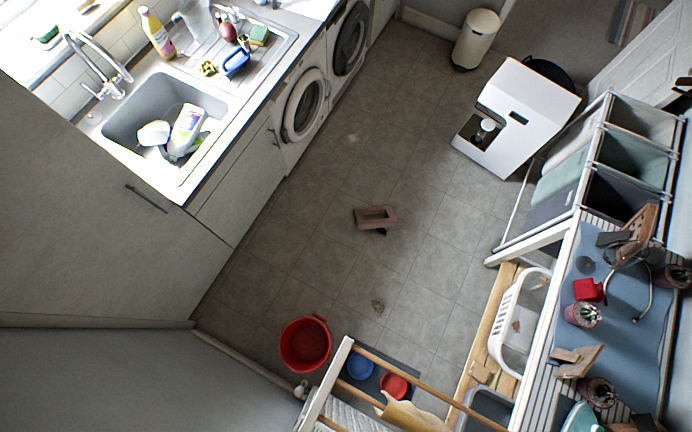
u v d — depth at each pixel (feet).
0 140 2.034
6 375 2.115
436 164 7.564
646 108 5.167
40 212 2.471
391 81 8.346
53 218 2.588
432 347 6.190
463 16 8.239
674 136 5.010
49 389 2.211
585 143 5.481
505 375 5.419
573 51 8.969
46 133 2.256
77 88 4.072
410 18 8.913
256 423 3.514
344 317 6.311
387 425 5.718
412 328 6.294
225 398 3.721
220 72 4.391
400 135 7.796
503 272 6.019
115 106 4.242
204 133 4.634
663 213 4.522
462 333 6.300
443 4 8.221
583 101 7.951
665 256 3.743
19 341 2.577
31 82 3.547
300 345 6.094
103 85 4.058
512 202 7.309
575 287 3.701
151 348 3.984
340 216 7.023
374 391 5.884
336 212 7.051
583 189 4.600
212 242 5.223
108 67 4.302
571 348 3.544
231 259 6.607
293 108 5.578
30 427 1.812
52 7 3.863
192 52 4.629
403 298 6.482
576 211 4.164
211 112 4.821
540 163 7.690
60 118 2.294
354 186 7.283
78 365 2.705
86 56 3.697
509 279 5.979
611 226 4.064
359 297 6.453
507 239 7.001
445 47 8.823
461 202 7.257
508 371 4.686
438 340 6.238
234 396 3.932
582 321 3.446
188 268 4.906
